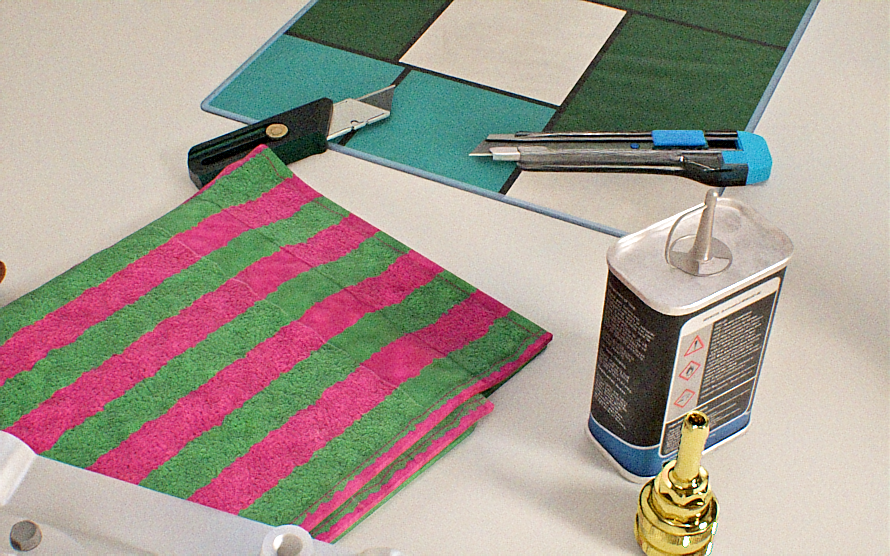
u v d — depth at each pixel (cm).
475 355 63.3
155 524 40.9
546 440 60.6
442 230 71.5
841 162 76.7
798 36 86.5
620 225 71.8
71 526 40.6
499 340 64.2
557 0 89.3
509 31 86.3
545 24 87.0
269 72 82.2
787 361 64.6
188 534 40.8
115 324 63.4
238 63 83.2
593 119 79.1
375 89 81.1
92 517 40.9
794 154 77.2
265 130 76.1
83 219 71.6
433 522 57.0
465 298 66.4
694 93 81.4
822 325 66.5
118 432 58.4
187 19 87.0
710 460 59.9
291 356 62.1
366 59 83.5
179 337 62.9
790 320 66.8
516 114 79.4
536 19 87.5
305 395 60.2
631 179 74.9
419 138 77.4
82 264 66.7
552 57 84.1
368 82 81.6
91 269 66.3
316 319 63.9
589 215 72.4
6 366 61.2
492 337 64.3
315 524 55.3
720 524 57.2
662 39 85.9
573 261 69.8
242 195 71.6
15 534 36.9
